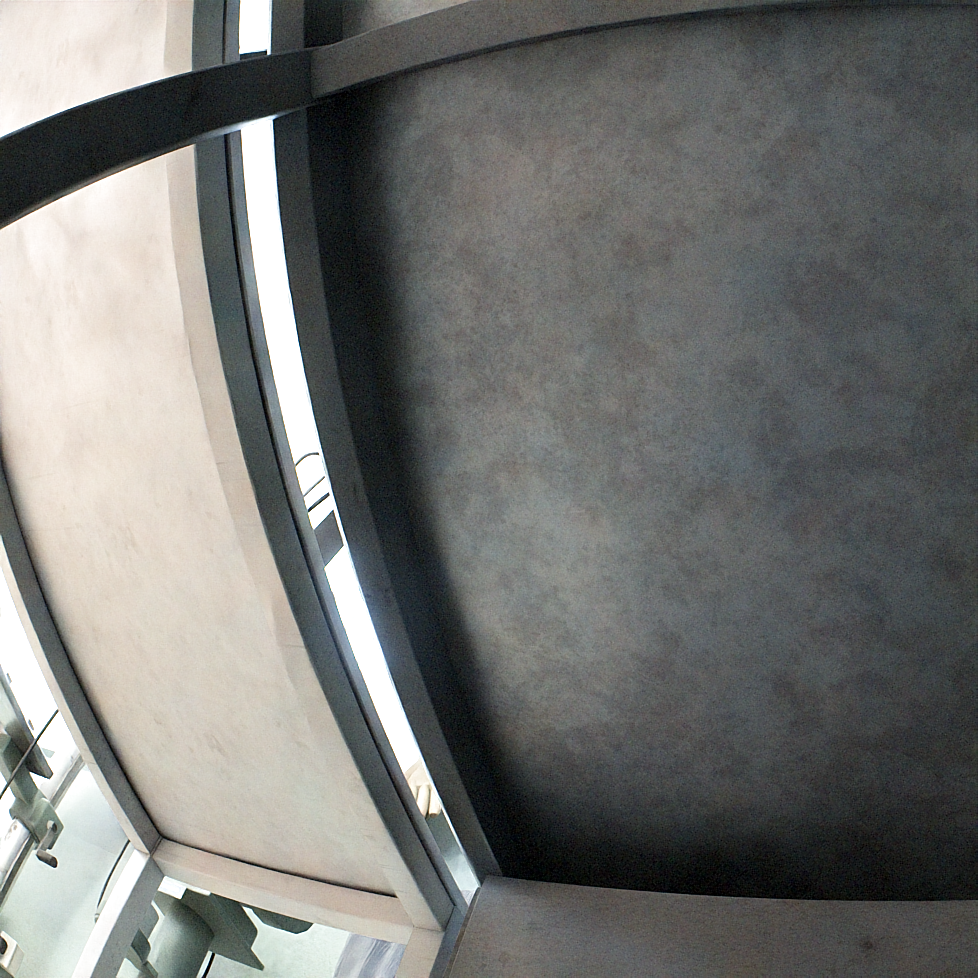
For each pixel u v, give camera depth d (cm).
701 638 65.6
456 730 66.8
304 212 44.5
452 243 51.0
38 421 47.8
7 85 31.5
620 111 47.5
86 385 46.7
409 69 41.5
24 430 48.1
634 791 73.4
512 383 55.9
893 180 50.0
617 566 62.7
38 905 102.6
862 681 67.3
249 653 58.7
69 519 52.6
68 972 92.5
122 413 48.1
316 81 40.3
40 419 47.7
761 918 70.2
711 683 67.6
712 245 51.8
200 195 38.1
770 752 70.9
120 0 31.7
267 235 291.1
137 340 45.4
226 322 43.2
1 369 44.9
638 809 74.5
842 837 75.6
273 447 50.1
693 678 67.4
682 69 46.4
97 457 49.8
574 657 66.6
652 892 72.2
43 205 21.8
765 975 65.3
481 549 62.1
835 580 63.1
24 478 50.4
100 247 41.5
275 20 37.6
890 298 53.5
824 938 68.6
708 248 51.9
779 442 58.1
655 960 66.0
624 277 52.7
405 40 39.8
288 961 113.4
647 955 66.4
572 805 74.6
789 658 66.3
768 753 70.9
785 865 77.5
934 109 47.8
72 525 52.9
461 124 47.2
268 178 278.8
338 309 49.1
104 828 127.9
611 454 58.5
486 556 62.4
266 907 71.1
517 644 66.2
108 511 52.3
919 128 48.4
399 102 46.0
